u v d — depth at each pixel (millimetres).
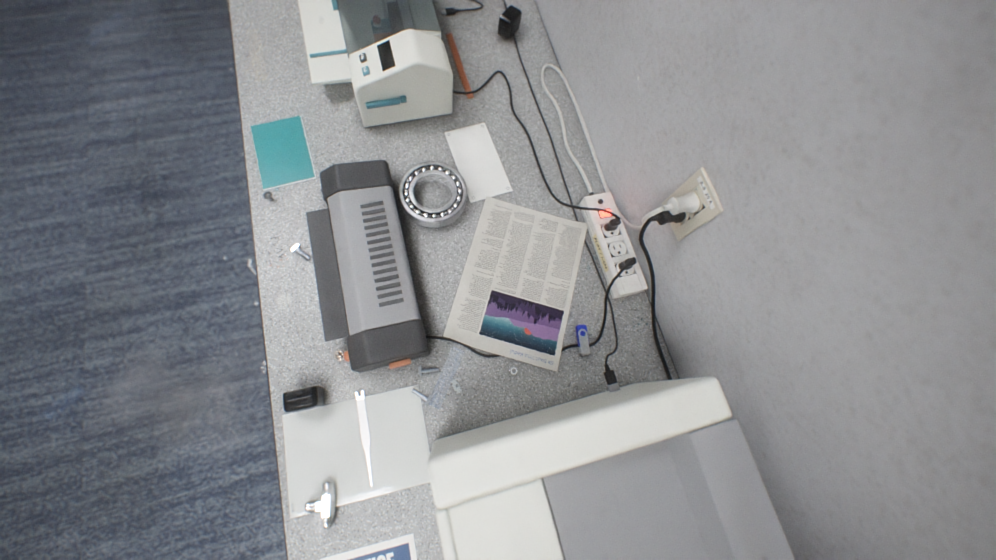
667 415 510
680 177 655
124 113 1658
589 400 653
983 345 339
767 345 558
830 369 476
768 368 565
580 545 476
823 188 439
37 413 1309
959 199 334
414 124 894
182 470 1294
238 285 1485
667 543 500
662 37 627
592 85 859
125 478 1275
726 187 568
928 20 329
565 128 924
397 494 674
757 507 486
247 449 1327
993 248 321
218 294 1470
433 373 737
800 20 425
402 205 800
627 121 764
